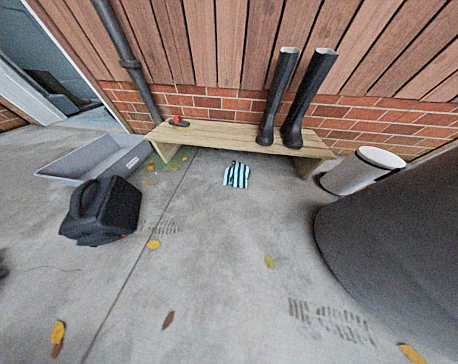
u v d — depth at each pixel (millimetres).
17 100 971
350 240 331
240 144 604
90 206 367
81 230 335
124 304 347
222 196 624
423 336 240
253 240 478
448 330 201
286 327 326
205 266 415
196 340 307
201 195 624
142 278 388
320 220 470
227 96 694
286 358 292
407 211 235
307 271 413
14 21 1167
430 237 202
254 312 343
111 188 427
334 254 376
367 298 309
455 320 187
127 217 459
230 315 338
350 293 354
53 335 304
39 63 1344
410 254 223
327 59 409
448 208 191
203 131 695
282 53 425
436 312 205
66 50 614
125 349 294
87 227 337
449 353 221
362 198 340
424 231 209
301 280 396
